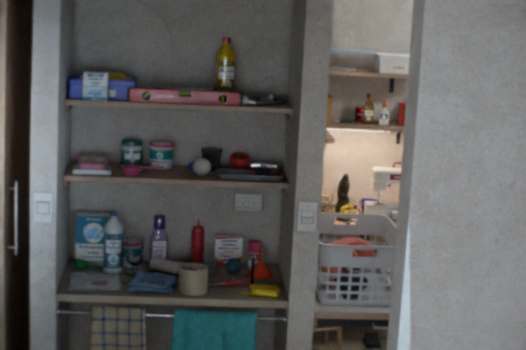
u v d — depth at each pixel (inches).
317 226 164.74
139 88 168.17
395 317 96.78
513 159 92.66
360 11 245.40
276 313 186.05
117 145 180.63
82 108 178.96
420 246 93.55
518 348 96.18
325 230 192.16
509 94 91.51
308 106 161.03
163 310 186.85
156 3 176.51
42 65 156.85
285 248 175.16
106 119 179.63
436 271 94.11
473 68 90.83
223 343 168.61
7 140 166.65
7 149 166.99
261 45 179.18
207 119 180.92
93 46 177.10
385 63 240.22
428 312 94.81
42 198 160.43
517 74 91.22
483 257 94.20
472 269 94.34
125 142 176.30
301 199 163.73
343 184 245.38
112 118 179.68
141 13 176.64
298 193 163.51
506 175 92.89
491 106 91.59
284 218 178.51
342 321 172.64
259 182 171.64
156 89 167.97
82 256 179.46
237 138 181.93
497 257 94.30
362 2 245.03
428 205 92.88
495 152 92.41
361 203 254.26
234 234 185.14
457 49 90.41
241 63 179.51
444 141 91.88
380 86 249.15
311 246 165.29
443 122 91.55
